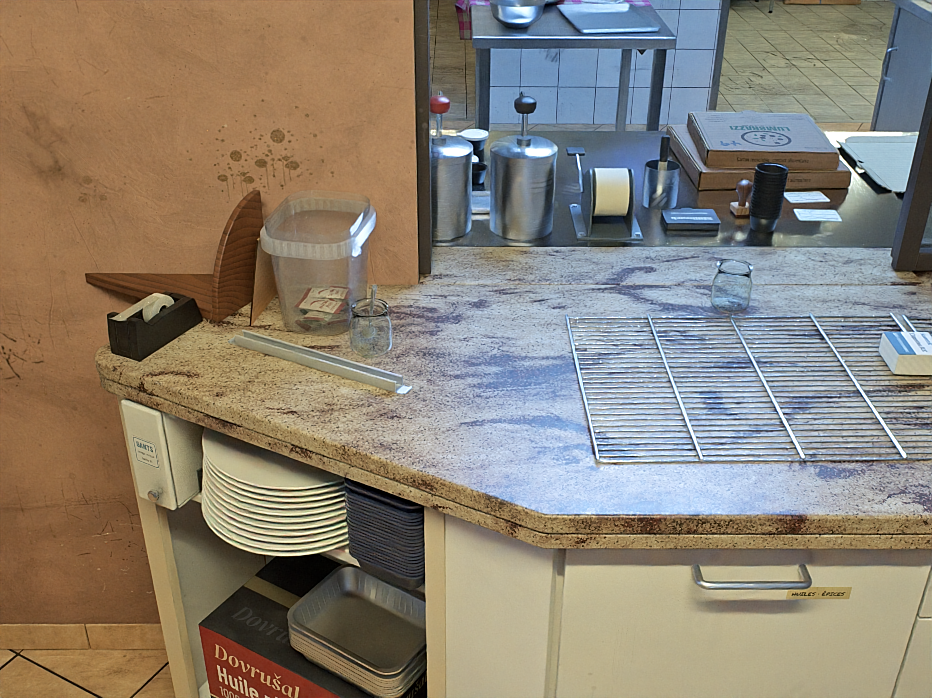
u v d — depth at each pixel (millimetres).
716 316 1704
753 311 1727
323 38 1601
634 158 2382
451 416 1446
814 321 1683
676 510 1269
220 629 1753
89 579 2156
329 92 1644
